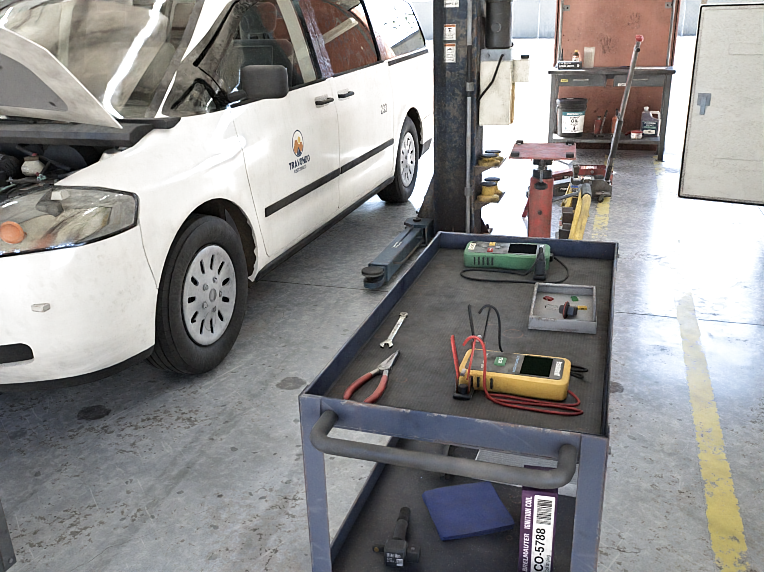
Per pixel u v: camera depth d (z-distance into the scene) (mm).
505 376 1186
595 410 1141
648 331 3440
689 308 3686
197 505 2300
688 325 3491
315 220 4090
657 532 2124
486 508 1450
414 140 5965
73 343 2440
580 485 1025
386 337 1419
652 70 6921
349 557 1346
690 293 3877
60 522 2240
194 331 2988
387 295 1512
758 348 3239
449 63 4413
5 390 2534
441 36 4370
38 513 2284
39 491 2391
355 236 5045
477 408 1156
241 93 3131
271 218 3539
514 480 953
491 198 4640
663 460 2460
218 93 3104
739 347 3254
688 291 3905
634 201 5745
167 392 3004
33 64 2406
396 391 1215
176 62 3133
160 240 2675
